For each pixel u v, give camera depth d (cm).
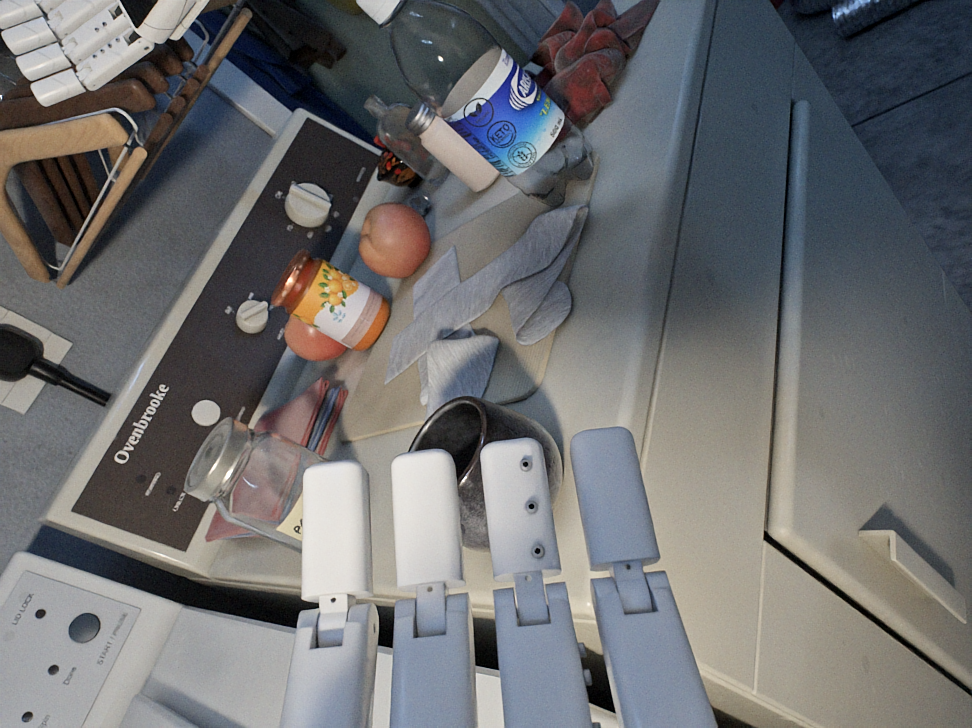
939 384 74.7
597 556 13.0
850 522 51.0
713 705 47.8
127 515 72.0
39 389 87.6
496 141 50.9
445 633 12.7
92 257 95.7
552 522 13.5
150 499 73.5
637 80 58.0
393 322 69.7
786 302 54.3
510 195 65.5
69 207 86.5
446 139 66.9
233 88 114.8
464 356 51.5
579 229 50.5
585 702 11.1
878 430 59.1
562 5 190.2
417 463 14.2
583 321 45.0
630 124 54.7
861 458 55.1
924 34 161.8
